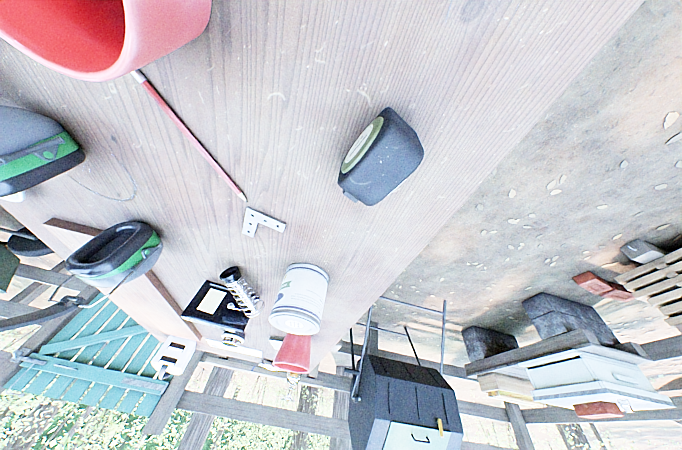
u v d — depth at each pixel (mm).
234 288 399
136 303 593
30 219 390
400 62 165
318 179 251
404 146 151
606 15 133
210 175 267
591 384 1181
